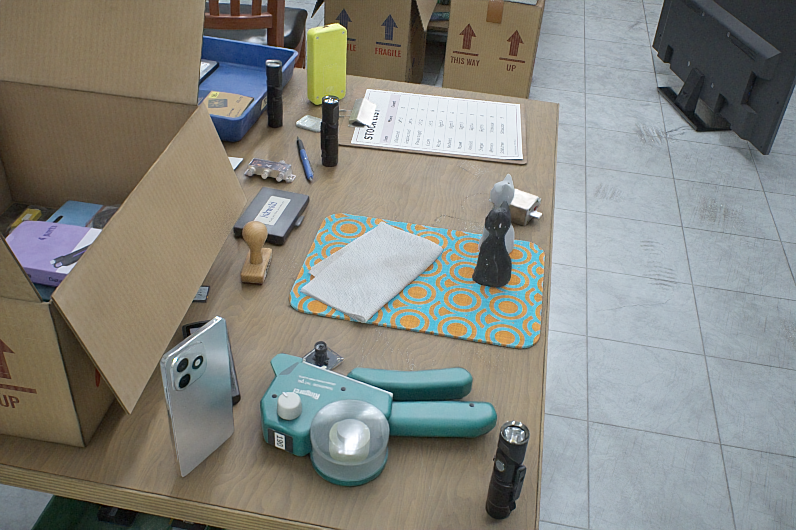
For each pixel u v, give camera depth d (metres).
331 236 1.152
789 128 3.188
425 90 1.555
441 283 1.083
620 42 3.792
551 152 1.392
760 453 1.862
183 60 1.029
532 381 0.954
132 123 1.067
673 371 2.060
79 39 1.040
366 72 2.836
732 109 3.024
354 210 1.215
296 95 1.505
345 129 1.405
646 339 2.150
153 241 0.880
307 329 1.002
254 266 1.067
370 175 1.297
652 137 3.058
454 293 1.068
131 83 1.041
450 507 0.808
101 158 1.108
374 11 2.705
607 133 3.063
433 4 2.892
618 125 3.121
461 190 1.278
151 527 1.383
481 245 1.066
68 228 0.979
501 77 2.748
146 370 0.836
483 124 1.450
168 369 0.726
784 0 2.703
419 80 3.243
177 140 0.958
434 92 1.550
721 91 3.041
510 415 0.909
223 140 1.353
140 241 0.858
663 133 3.090
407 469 0.842
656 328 2.188
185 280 0.931
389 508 0.803
